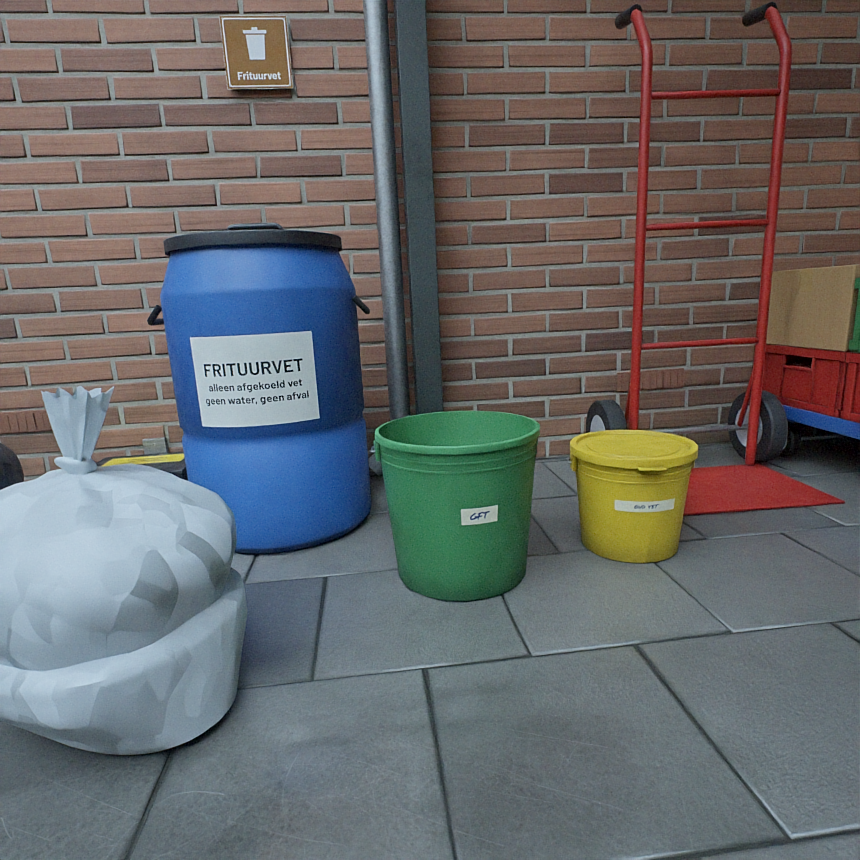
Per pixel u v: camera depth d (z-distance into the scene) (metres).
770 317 1.573
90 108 1.380
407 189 1.388
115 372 1.526
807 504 1.243
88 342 1.498
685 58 1.506
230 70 1.382
